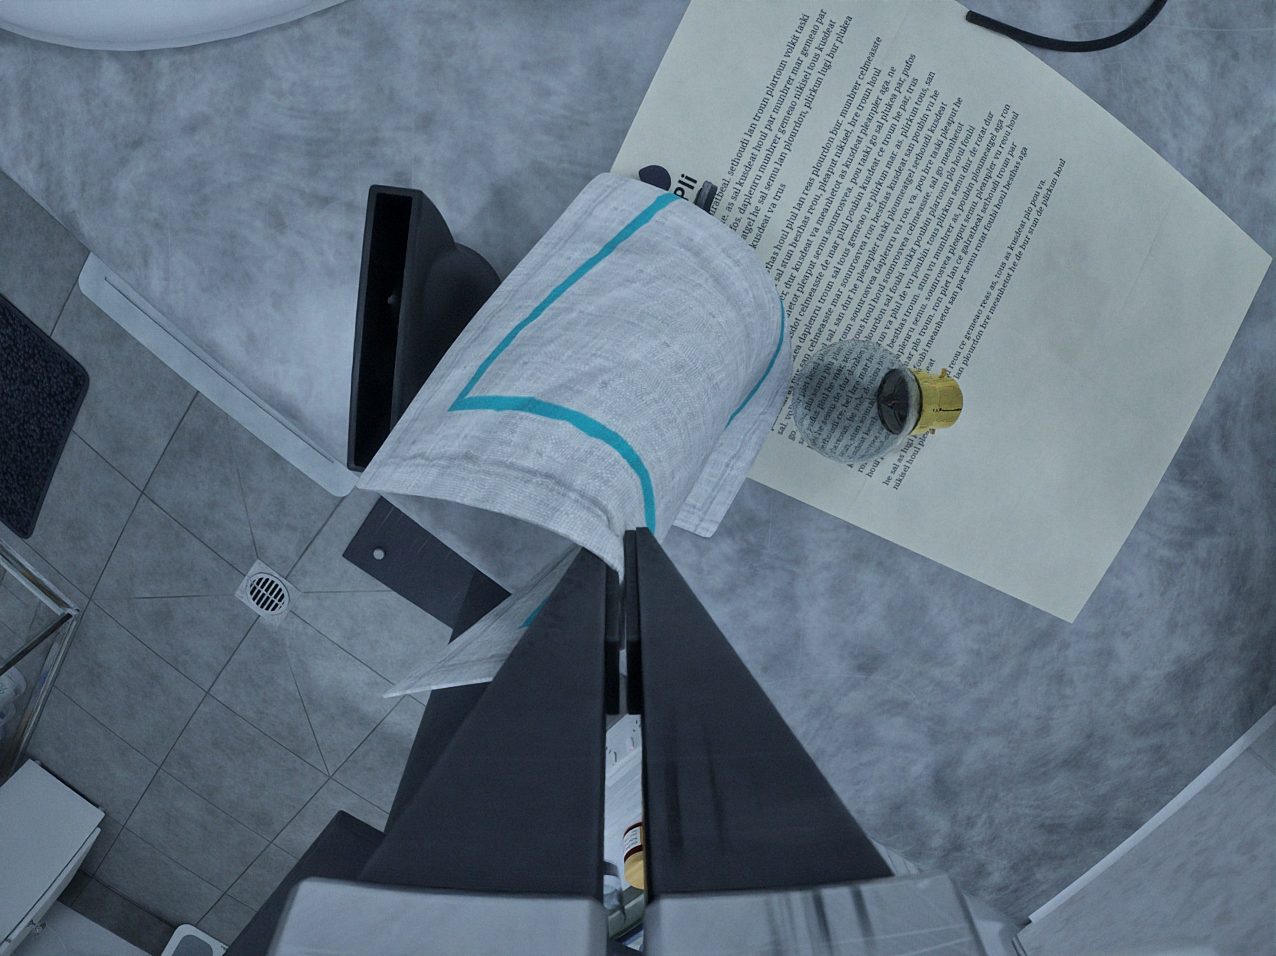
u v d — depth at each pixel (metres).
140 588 1.143
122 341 0.999
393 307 0.259
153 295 0.253
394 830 0.063
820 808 0.065
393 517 1.097
